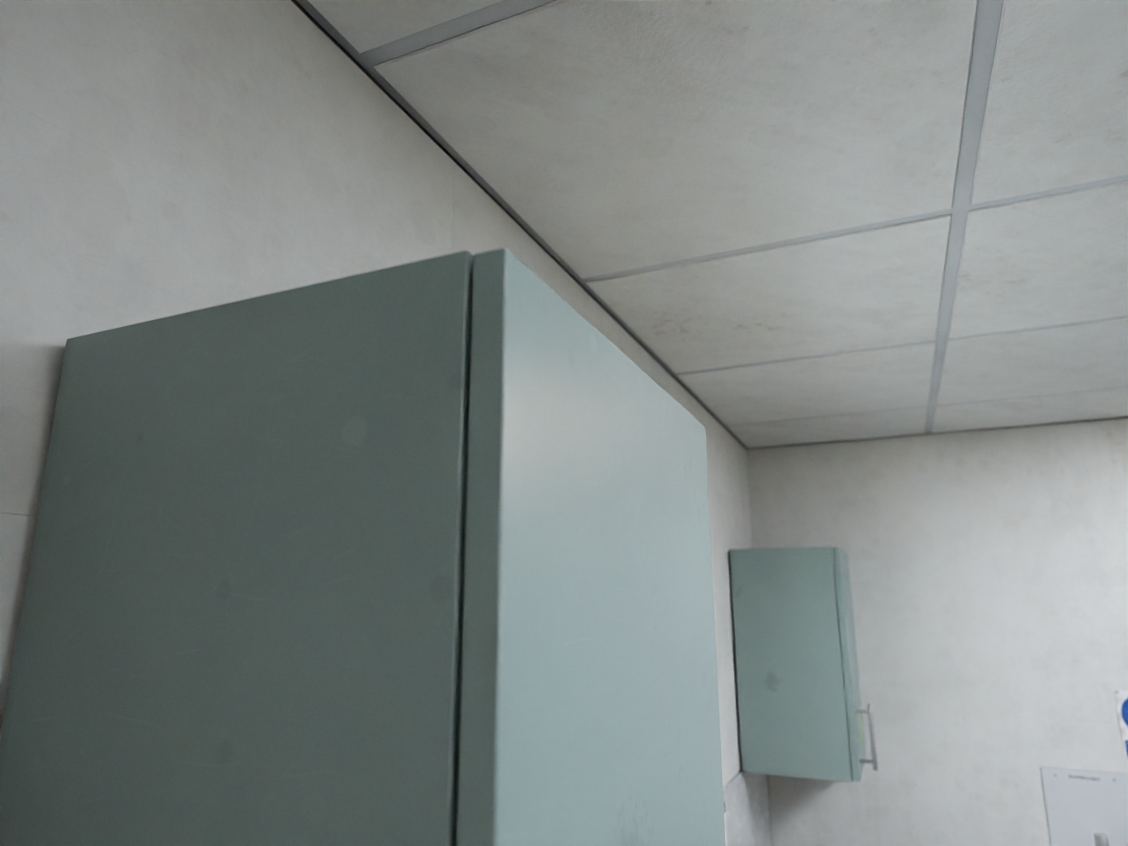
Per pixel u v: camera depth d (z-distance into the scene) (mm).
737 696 2174
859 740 2088
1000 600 2293
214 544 372
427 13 715
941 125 882
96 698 383
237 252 607
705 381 1895
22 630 419
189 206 568
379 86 824
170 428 404
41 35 476
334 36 748
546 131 893
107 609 394
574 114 862
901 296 1372
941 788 2251
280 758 327
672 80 806
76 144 491
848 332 1553
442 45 756
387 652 316
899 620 2395
